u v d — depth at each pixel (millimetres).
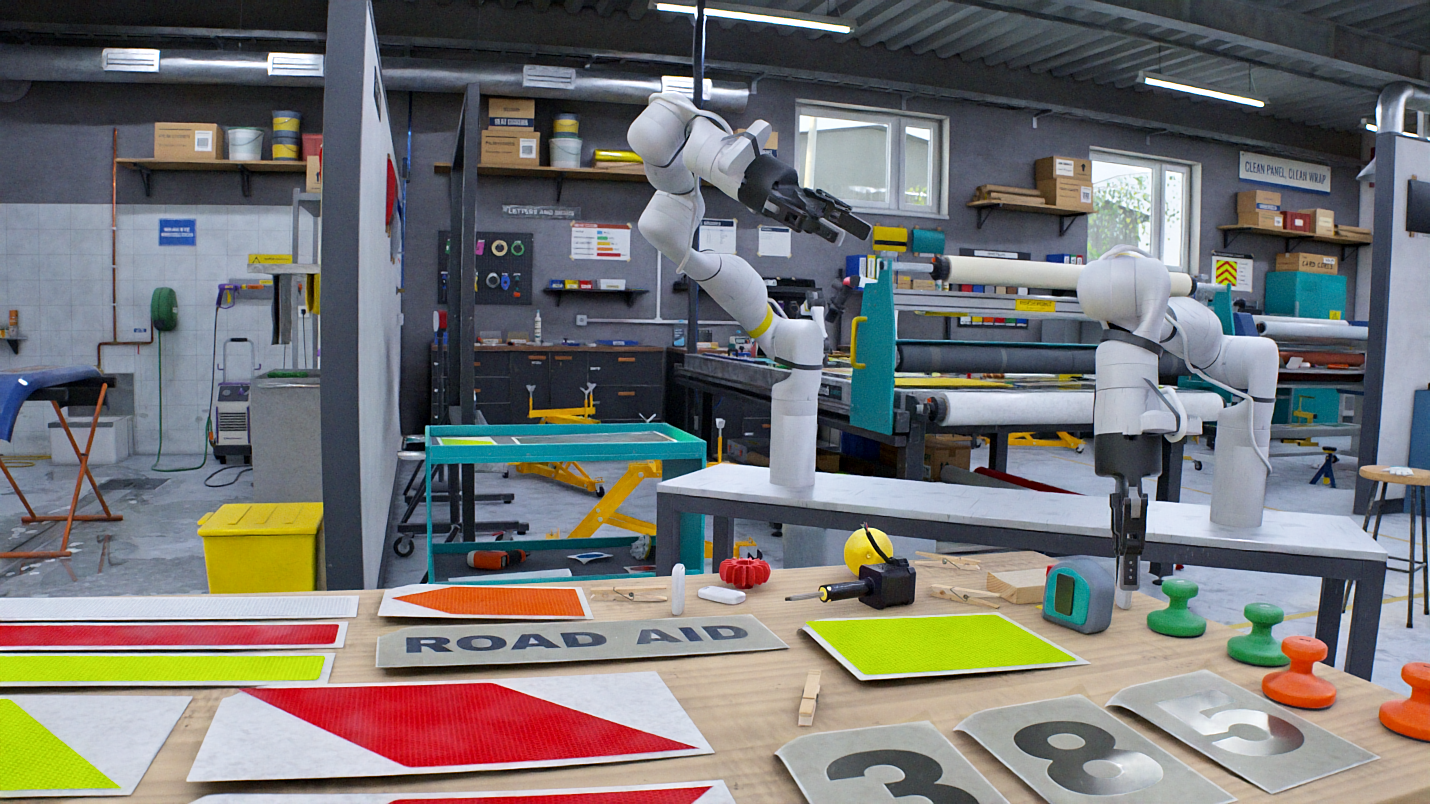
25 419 6774
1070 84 9293
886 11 7524
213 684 727
